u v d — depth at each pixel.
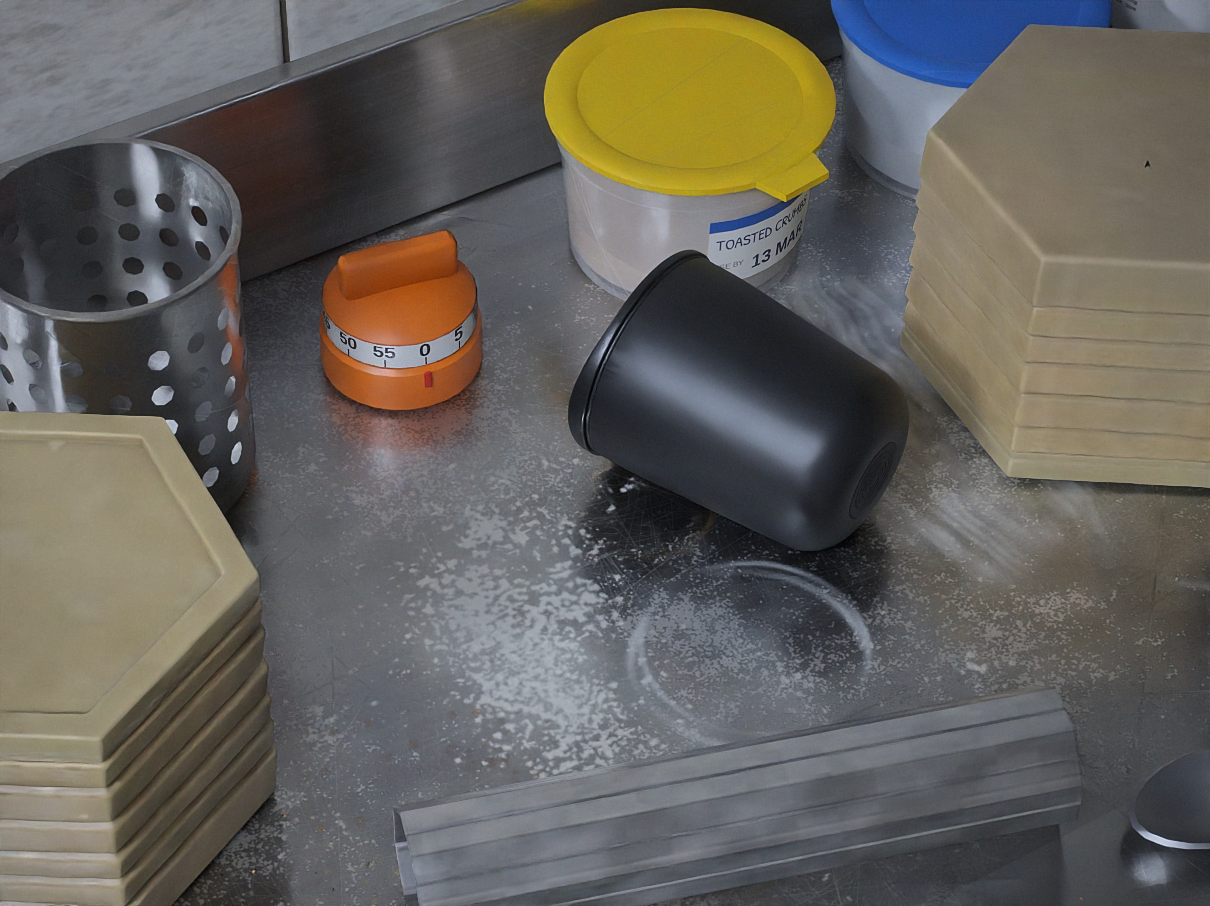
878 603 1.209
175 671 1.027
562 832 1.064
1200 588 1.217
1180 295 1.181
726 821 1.075
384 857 1.117
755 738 1.111
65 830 1.034
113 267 1.246
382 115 1.317
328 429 1.274
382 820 1.129
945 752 1.090
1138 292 1.181
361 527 1.234
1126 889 1.112
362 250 1.259
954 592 1.214
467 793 1.089
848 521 1.201
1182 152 1.219
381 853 1.118
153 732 1.032
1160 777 1.135
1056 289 1.182
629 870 1.068
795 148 1.280
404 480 1.253
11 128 1.247
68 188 1.210
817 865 1.093
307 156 1.308
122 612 1.045
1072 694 1.177
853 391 1.179
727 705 1.171
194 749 1.061
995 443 1.256
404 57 1.303
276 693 1.172
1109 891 1.111
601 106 1.301
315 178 1.319
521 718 1.165
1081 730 1.164
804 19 1.425
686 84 1.312
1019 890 1.111
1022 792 1.095
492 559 1.223
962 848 1.124
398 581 1.214
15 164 1.189
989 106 1.238
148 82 1.271
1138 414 1.227
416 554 1.224
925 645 1.194
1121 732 1.164
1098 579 1.220
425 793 1.138
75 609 1.046
